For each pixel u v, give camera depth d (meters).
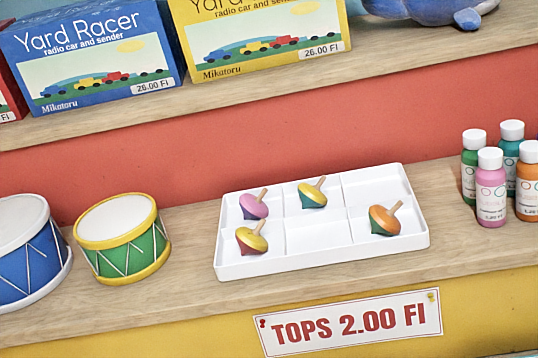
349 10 1.041
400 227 0.774
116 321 0.771
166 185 0.964
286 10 0.863
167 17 0.923
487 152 0.715
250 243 0.784
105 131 0.911
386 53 0.852
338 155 0.930
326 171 0.946
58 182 0.962
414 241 0.739
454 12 0.866
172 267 0.836
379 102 0.881
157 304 0.771
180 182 0.960
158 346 0.810
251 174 0.951
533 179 0.710
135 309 0.773
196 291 0.777
